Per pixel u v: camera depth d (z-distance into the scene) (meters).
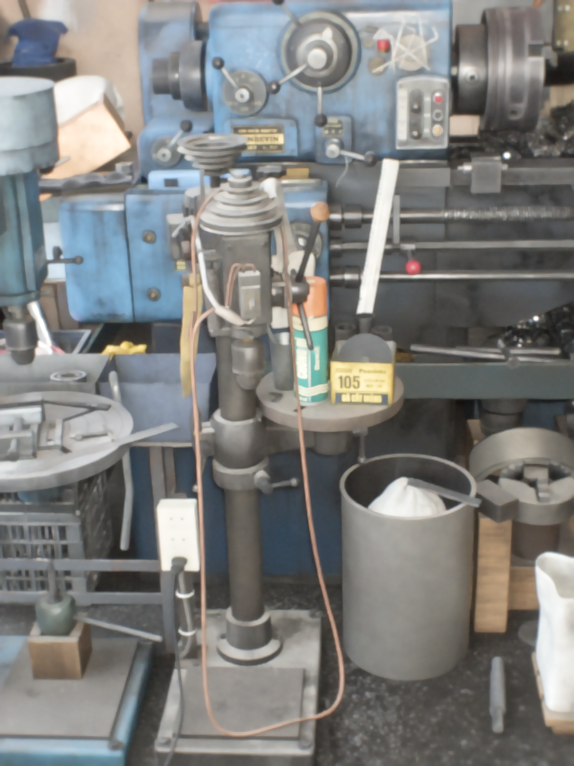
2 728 2.192
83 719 2.209
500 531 2.423
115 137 2.485
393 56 2.257
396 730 2.245
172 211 2.353
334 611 2.616
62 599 2.299
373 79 2.301
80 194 2.375
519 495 2.486
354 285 2.433
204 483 2.622
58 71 3.093
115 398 2.226
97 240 2.387
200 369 2.378
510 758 2.165
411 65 2.268
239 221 1.824
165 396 2.249
